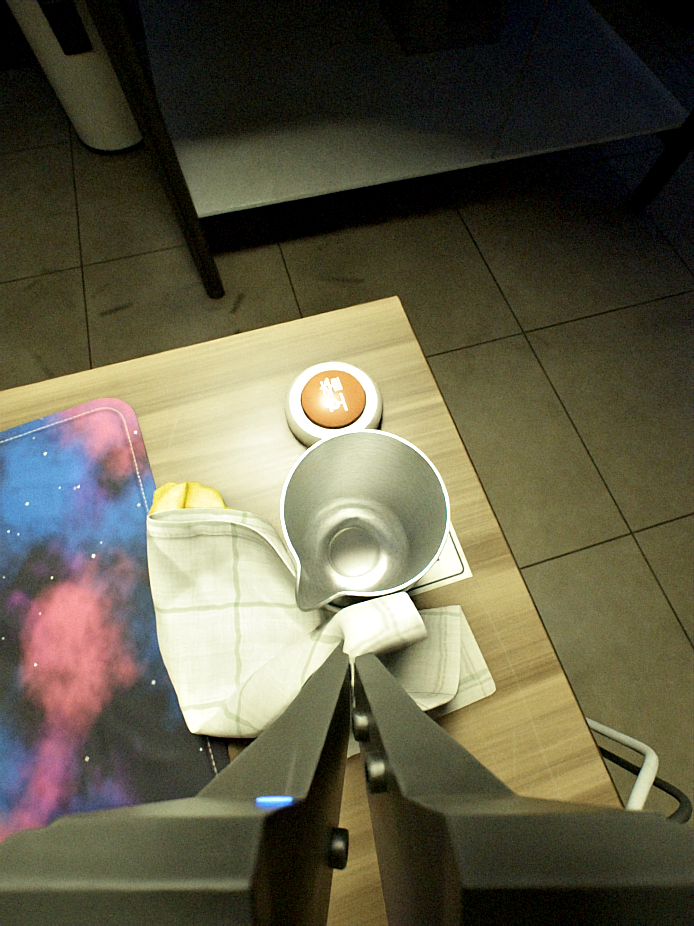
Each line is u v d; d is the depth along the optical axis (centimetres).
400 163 105.4
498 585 22.4
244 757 6.6
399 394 26.5
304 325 28.4
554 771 19.4
